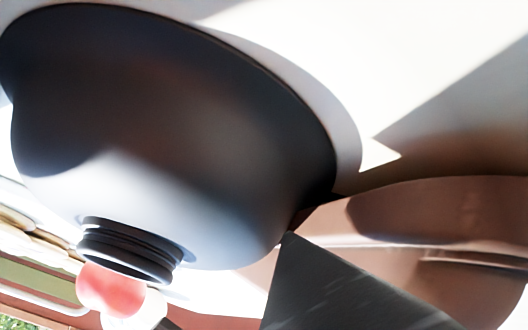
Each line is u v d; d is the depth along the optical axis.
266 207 0.086
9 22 0.080
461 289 0.070
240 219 0.085
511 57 0.051
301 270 0.052
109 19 0.067
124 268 0.127
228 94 0.071
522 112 0.059
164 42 0.067
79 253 0.110
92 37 0.071
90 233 0.104
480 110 0.061
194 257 0.106
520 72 0.053
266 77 0.068
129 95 0.072
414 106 0.065
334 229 0.088
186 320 1.290
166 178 0.076
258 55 0.066
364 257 0.082
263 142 0.078
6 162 0.183
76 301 1.091
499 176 0.063
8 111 0.124
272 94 0.071
